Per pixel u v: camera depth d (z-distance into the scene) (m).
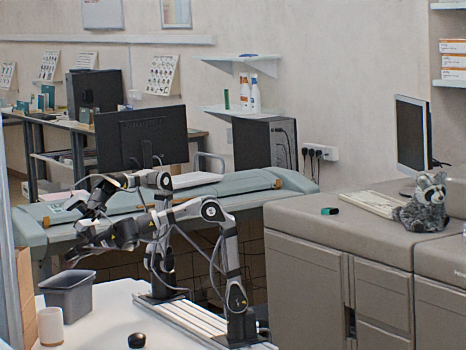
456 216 3.719
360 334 3.734
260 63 6.386
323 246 3.890
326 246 3.878
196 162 7.268
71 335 3.358
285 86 6.382
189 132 7.326
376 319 3.635
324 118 6.052
